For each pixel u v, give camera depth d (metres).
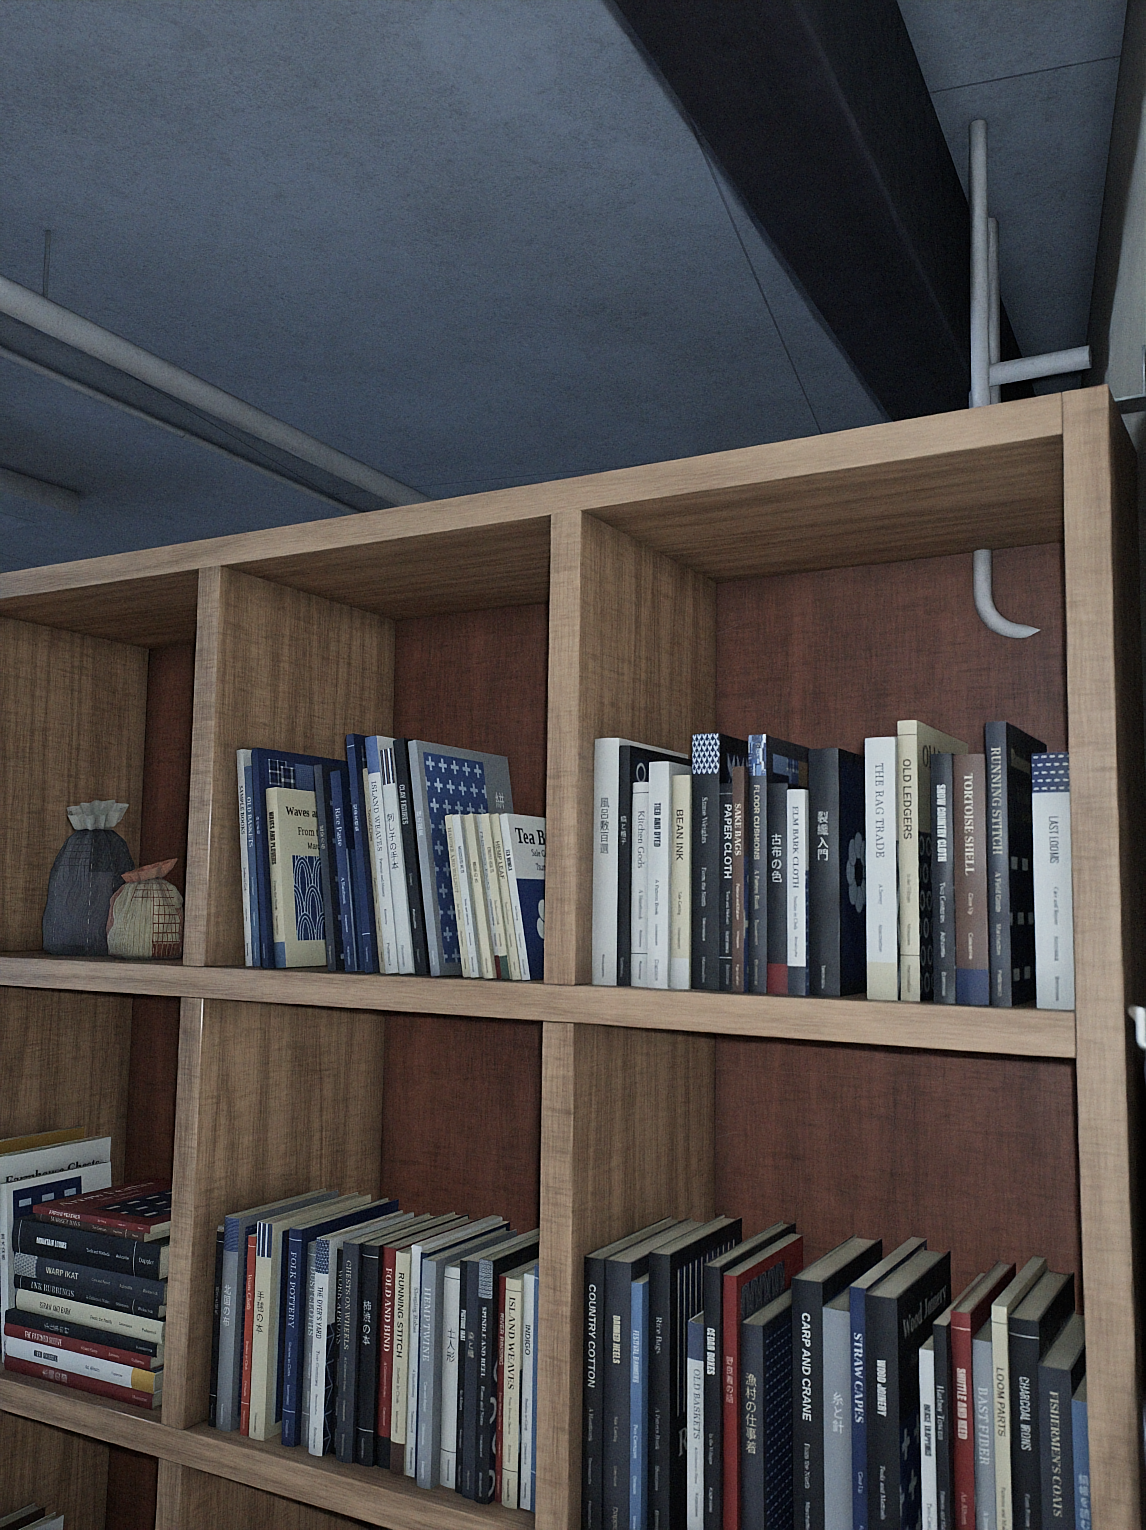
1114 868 1.172
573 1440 1.400
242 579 1.799
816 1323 1.315
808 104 1.238
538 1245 1.576
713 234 1.973
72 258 2.082
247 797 1.760
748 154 1.320
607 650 1.531
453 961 1.586
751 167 1.343
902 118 1.471
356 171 1.818
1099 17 1.492
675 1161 1.640
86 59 1.590
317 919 1.759
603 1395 1.409
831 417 2.704
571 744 1.465
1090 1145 1.162
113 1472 2.234
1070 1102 1.534
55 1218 1.856
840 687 1.717
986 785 1.273
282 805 1.734
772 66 1.183
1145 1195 1.234
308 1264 1.638
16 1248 1.876
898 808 1.322
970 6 1.474
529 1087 1.897
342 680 1.976
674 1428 1.394
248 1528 1.751
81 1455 2.193
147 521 3.533
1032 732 1.591
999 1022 1.209
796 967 1.347
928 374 1.857
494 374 2.506
